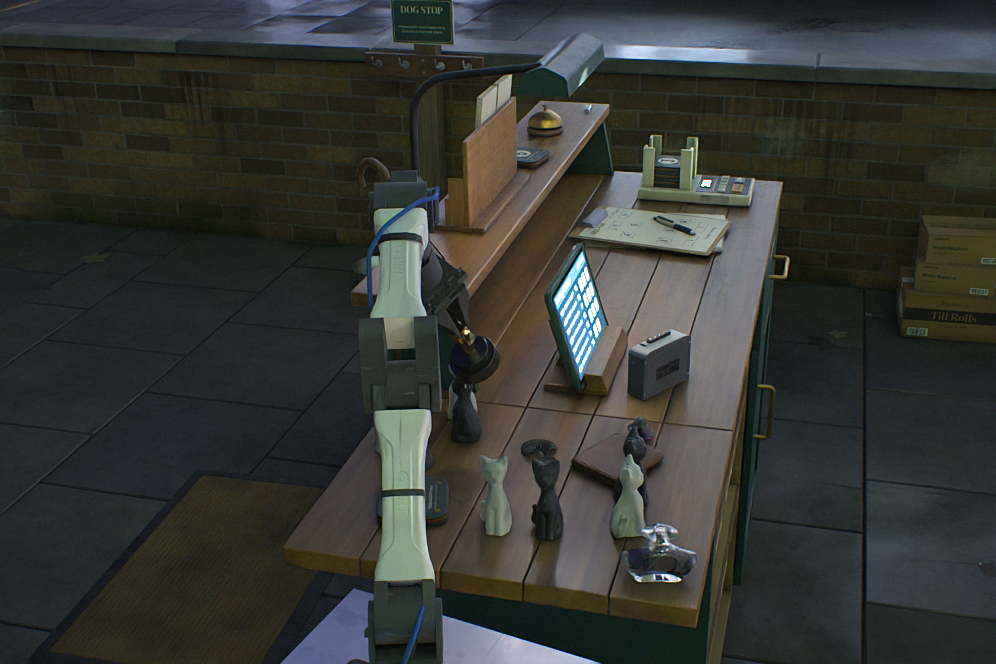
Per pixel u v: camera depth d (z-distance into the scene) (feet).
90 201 18.456
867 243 15.617
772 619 9.681
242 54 16.680
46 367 14.065
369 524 5.435
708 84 15.284
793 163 15.428
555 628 7.111
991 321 14.167
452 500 5.605
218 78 17.024
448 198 7.179
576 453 5.984
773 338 14.512
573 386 6.446
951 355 14.018
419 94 6.115
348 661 4.728
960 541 10.631
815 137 15.224
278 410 13.024
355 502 5.601
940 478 11.582
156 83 17.314
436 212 5.099
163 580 10.204
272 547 10.621
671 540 5.287
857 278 15.847
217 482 11.621
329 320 15.175
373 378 4.513
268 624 9.651
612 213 9.097
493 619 7.204
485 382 6.692
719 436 6.109
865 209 15.437
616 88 15.616
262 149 17.320
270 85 16.865
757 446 10.574
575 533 5.347
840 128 15.092
